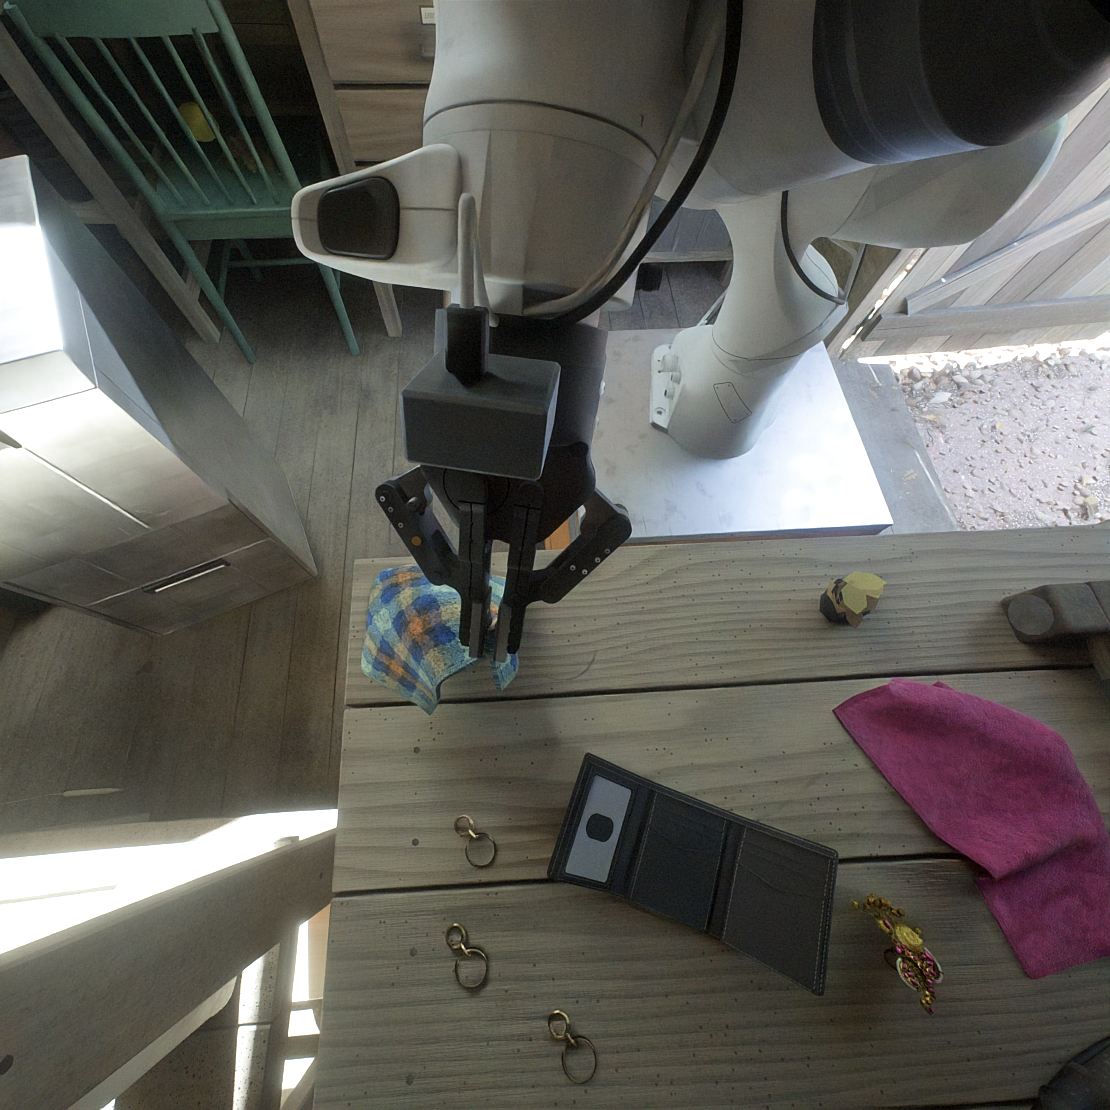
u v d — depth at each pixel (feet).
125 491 2.351
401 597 1.038
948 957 1.096
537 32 0.457
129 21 2.943
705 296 5.843
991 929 1.117
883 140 0.481
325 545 4.563
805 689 1.308
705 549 1.454
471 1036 1.030
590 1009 1.049
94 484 2.246
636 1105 0.996
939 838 1.165
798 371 2.474
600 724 1.269
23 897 1.501
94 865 1.531
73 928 0.781
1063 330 5.385
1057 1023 1.059
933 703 1.218
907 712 1.231
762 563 1.440
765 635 1.360
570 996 1.057
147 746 3.894
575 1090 1.002
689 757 1.242
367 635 1.099
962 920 1.122
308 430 5.038
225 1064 1.363
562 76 0.464
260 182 4.167
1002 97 0.415
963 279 4.541
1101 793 1.227
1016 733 1.185
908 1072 1.025
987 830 1.159
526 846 1.163
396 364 5.377
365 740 1.246
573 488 0.736
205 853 1.545
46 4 2.857
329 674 4.126
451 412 0.440
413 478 0.782
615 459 2.261
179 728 3.947
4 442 1.899
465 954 1.081
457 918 1.106
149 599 3.402
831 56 0.447
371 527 4.638
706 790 1.214
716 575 1.424
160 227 5.929
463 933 1.082
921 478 4.944
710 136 0.513
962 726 1.204
